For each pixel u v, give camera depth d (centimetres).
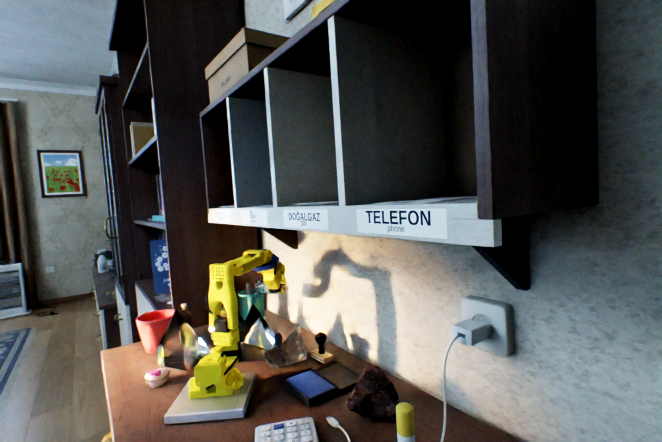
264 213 75.3
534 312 55.3
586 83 44.5
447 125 64.6
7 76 422.9
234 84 82.7
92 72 426.8
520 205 36.3
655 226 42.8
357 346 93.4
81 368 269.4
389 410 63.8
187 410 68.1
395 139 58.0
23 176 447.3
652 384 44.3
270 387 77.9
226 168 110.5
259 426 62.7
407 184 59.7
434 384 73.1
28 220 446.6
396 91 57.9
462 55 60.9
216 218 102.3
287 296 123.9
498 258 50.6
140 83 152.8
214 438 62.2
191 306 122.8
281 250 124.6
